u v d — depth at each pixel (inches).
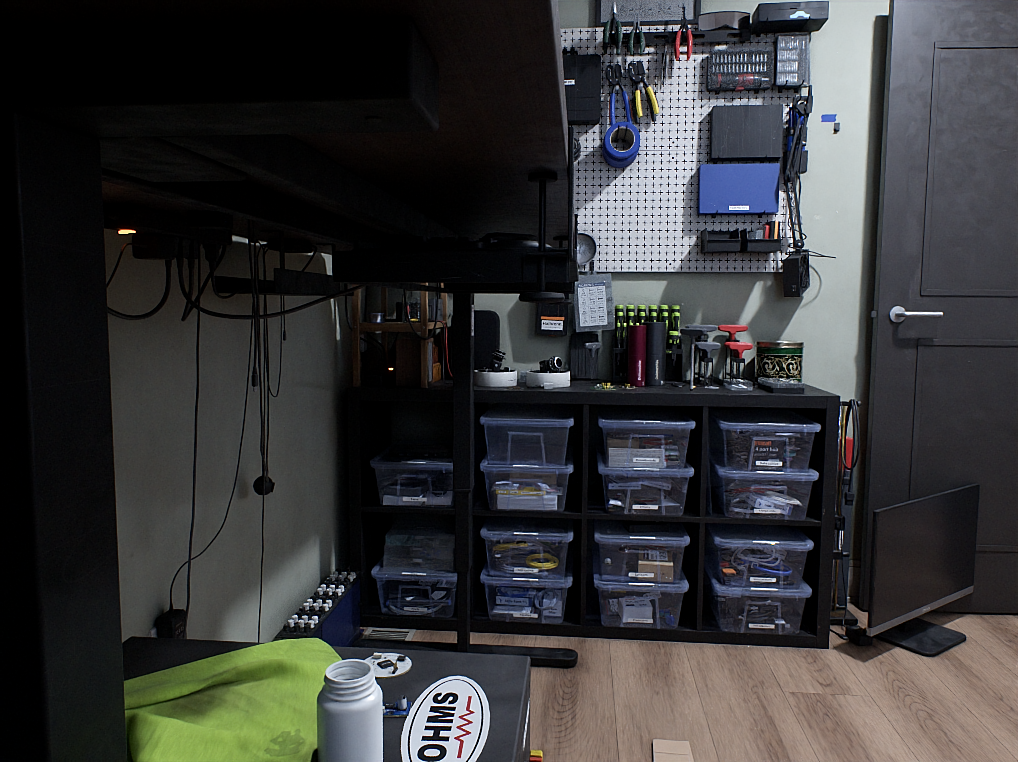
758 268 101.10
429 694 27.21
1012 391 96.98
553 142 26.27
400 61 14.98
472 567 93.07
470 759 23.32
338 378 95.69
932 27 93.35
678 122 100.38
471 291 62.00
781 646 90.11
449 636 92.52
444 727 25.08
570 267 38.70
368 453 96.62
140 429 52.71
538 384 93.84
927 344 96.76
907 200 95.38
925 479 98.52
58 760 17.51
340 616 84.56
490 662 29.76
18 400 16.44
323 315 89.78
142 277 52.69
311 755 23.46
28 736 17.18
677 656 87.54
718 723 73.48
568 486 104.88
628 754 68.31
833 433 87.25
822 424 88.46
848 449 99.60
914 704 77.20
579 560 107.44
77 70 15.64
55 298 17.19
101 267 18.82
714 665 85.39
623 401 89.26
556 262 33.25
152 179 24.89
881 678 82.59
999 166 94.51
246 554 69.86
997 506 98.42
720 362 103.57
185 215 48.28
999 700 78.08
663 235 101.91
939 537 92.51
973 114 94.07
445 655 30.34
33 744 17.19
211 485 63.01
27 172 16.27
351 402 92.49
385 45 14.98
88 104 15.72
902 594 88.53
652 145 100.97
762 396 87.64
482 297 105.93
